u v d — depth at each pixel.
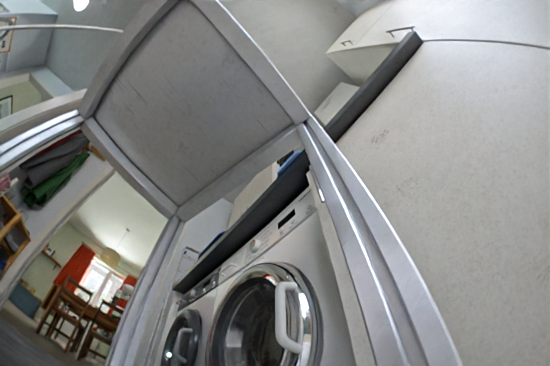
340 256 0.335
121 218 2.857
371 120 0.499
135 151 0.451
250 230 0.772
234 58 0.365
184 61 0.361
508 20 0.167
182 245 1.677
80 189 1.252
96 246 3.265
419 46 0.457
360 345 0.187
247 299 0.552
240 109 0.414
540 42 0.097
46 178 0.862
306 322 0.287
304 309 0.312
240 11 1.619
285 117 0.424
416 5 0.589
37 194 0.765
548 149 0.092
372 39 0.822
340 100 1.467
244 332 0.502
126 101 0.391
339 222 0.153
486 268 0.121
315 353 0.243
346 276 0.295
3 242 0.379
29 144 0.206
